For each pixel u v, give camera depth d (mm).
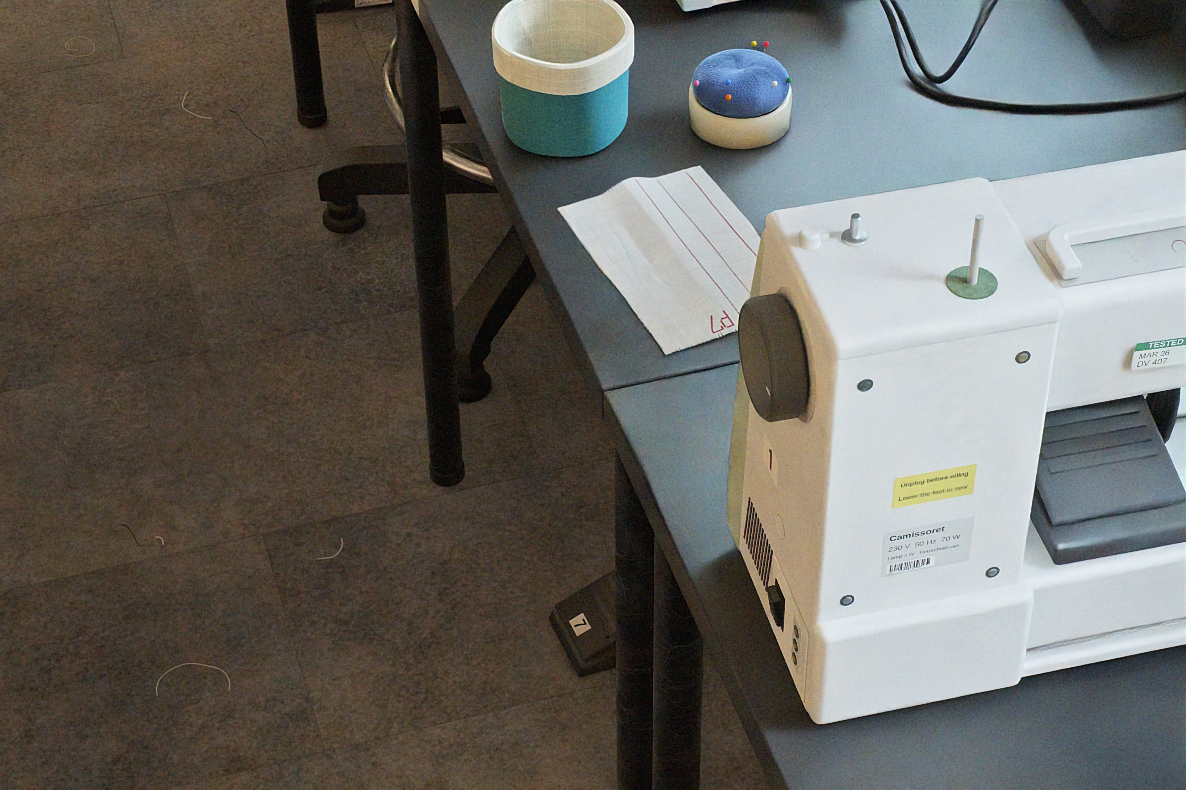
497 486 2590
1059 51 1877
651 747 1896
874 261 1235
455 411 2526
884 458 1250
